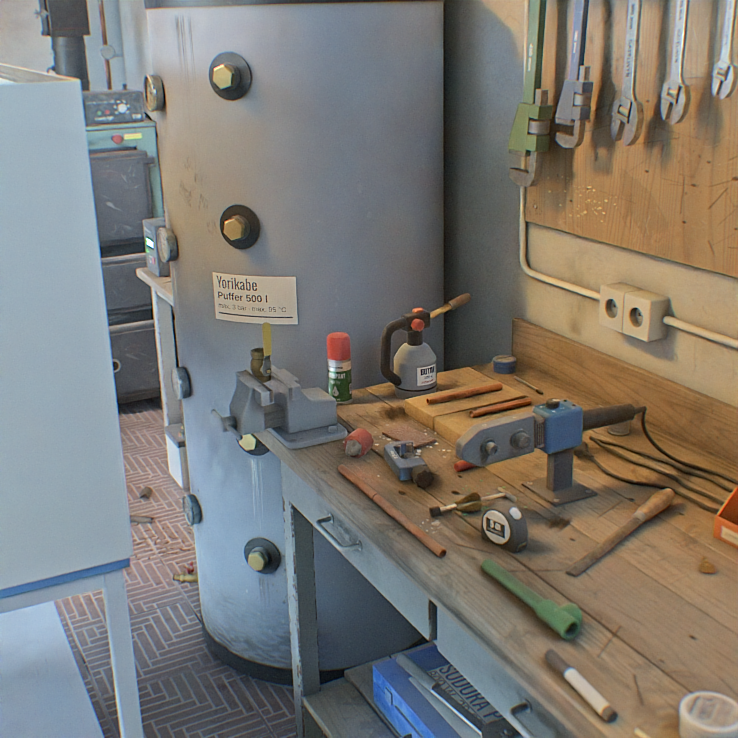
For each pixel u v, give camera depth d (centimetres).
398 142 224.6
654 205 193.5
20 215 134.7
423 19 222.9
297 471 195.6
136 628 296.4
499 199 243.3
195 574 291.2
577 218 214.8
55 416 144.4
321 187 219.7
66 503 148.8
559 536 162.0
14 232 134.9
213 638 273.1
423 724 208.0
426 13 223.7
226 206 224.0
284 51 210.1
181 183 231.0
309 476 190.3
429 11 224.8
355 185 221.7
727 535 157.8
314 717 228.2
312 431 202.0
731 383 186.4
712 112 176.7
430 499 175.5
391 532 164.7
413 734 213.4
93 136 414.2
